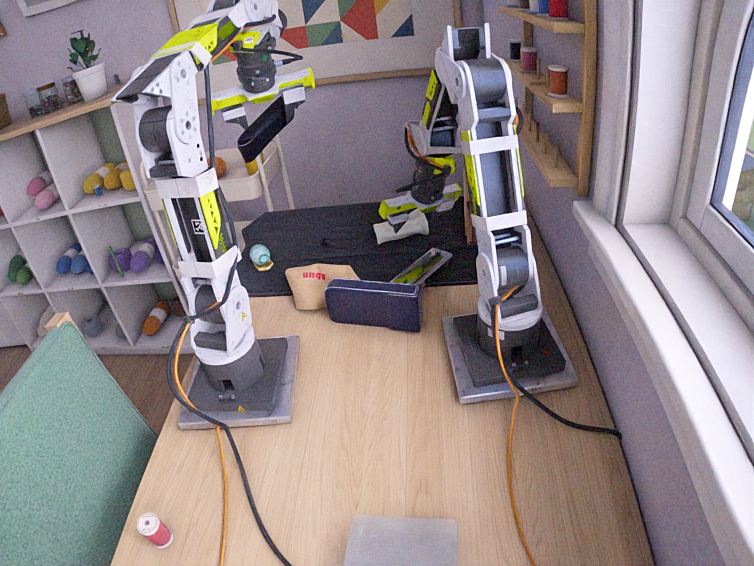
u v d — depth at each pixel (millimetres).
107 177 1529
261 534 527
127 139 1361
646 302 445
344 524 532
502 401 657
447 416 649
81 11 1361
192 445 648
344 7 1381
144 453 781
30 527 505
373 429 646
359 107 1615
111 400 727
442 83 632
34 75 1503
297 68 1518
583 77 565
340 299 800
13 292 1776
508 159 622
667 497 422
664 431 444
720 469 283
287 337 793
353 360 760
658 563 422
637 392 524
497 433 615
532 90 687
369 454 613
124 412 753
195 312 647
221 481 595
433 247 1001
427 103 711
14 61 1463
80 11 1361
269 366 720
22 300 1956
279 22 673
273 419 657
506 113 563
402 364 741
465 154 609
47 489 549
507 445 597
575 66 637
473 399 653
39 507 527
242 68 681
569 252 799
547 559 461
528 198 1097
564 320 776
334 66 1511
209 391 688
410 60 1488
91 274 1788
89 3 1345
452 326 770
